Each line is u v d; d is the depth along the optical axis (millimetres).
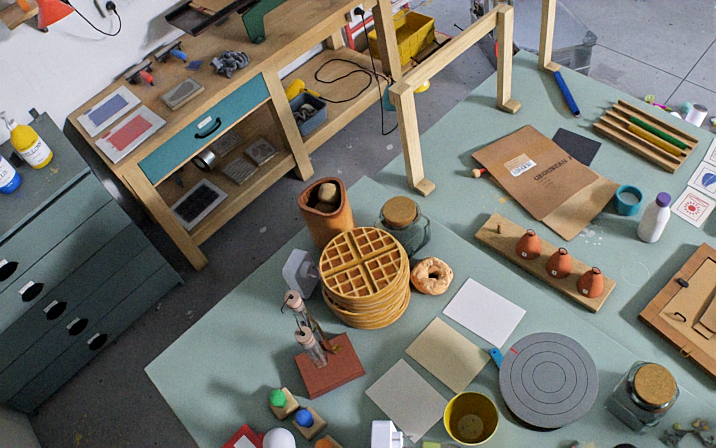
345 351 1067
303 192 1147
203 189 2410
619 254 1146
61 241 1767
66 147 1803
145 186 1947
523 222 1251
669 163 1257
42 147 1732
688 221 1155
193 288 2354
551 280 1128
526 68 1585
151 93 2029
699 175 1224
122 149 1829
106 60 2085
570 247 1184
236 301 1222
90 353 2133
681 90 2508
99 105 2050
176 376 1132
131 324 2296
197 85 1957
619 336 1035
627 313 1060
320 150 2725
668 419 875
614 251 1154
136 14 2069
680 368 965
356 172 2582
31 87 1910
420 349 1063
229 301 1226
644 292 1079
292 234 2429
